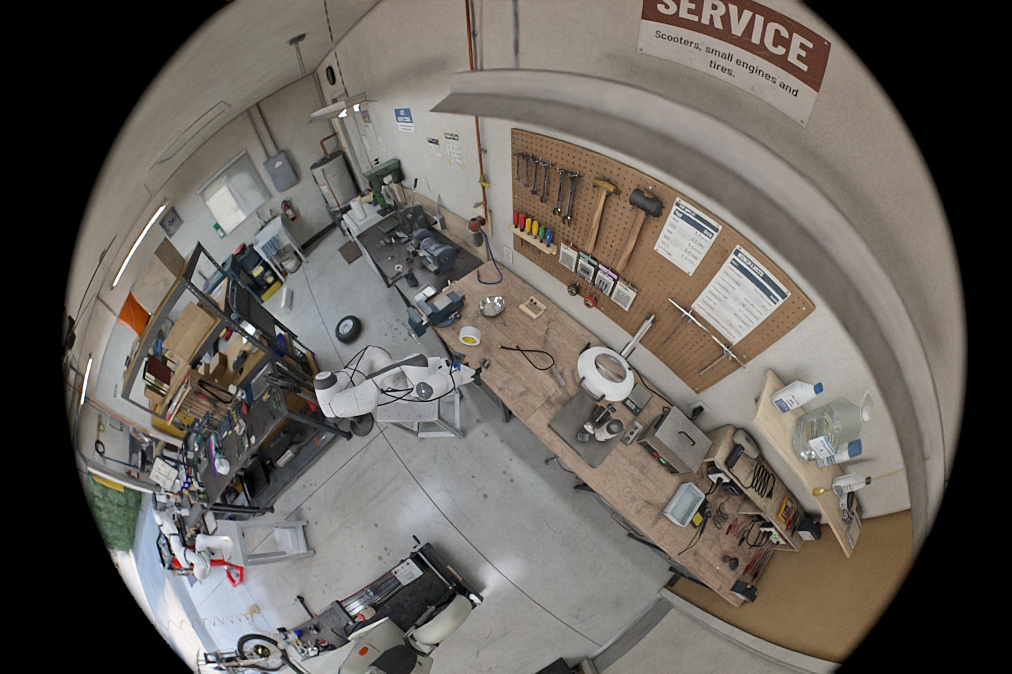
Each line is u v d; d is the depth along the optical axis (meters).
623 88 0.151
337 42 0.725
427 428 2.049
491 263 1.664
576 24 0.310
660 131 0.164
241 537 0.778
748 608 0.524
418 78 0.823
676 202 0.575
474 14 0.384
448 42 0.551
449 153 1.190
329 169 2.451
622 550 1.545
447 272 1.772
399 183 1.974
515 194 1.067
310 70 1.167
